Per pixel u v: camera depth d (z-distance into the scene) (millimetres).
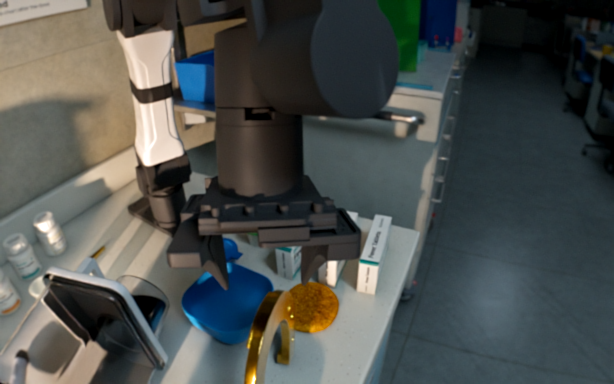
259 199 218
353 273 500
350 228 222
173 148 512
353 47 158
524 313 1364
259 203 212
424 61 1384
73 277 290
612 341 1148
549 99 3970
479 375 1134
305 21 153
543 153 2705
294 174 229
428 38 2001
